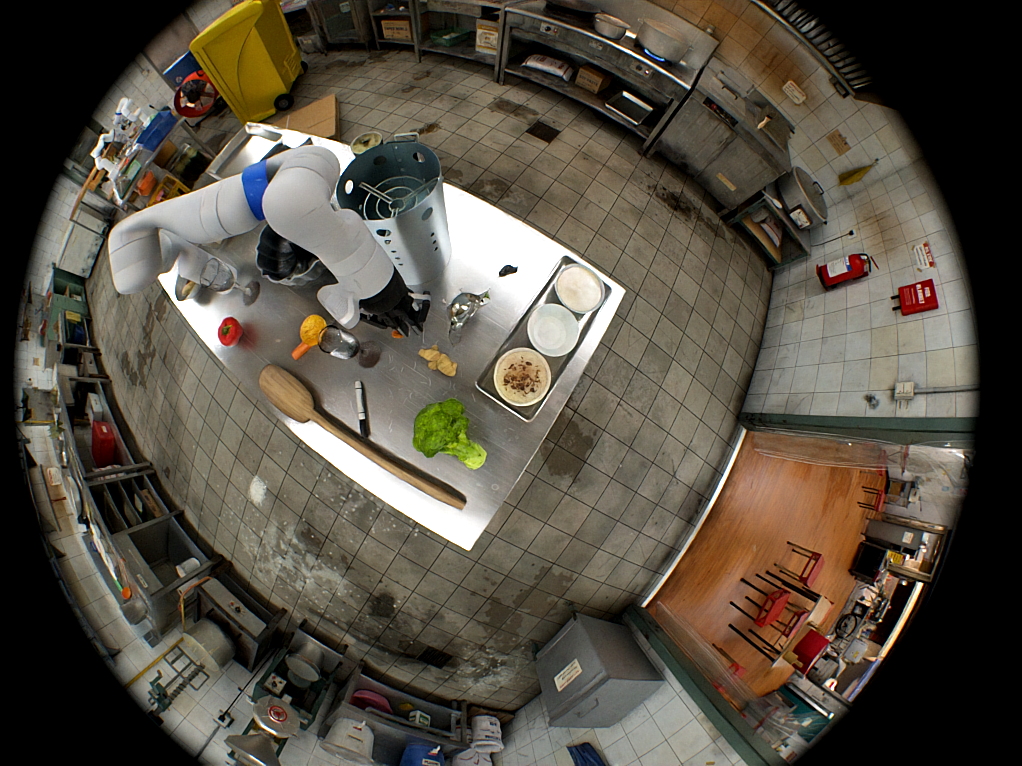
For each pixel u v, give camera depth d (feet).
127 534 2.069
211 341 2.106
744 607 5.220
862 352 2.435
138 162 1.846
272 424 4.640
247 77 3.022
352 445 2.109
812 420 3.266
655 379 5.231
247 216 0.664
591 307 2.240
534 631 4.792
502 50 4.312
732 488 5.289
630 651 3.550
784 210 4.089
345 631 4.466
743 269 5.626
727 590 5.184
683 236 5.492
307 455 4.674
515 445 2.290
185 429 4.386
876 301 2.143
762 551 5.326
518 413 2.254
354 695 3.571
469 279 2.330
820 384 3.353
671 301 5.354
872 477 6.294
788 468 5.498
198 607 2.868
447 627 4.670
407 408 2.243
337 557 4.597
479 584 4.783
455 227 2.345
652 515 5.098
